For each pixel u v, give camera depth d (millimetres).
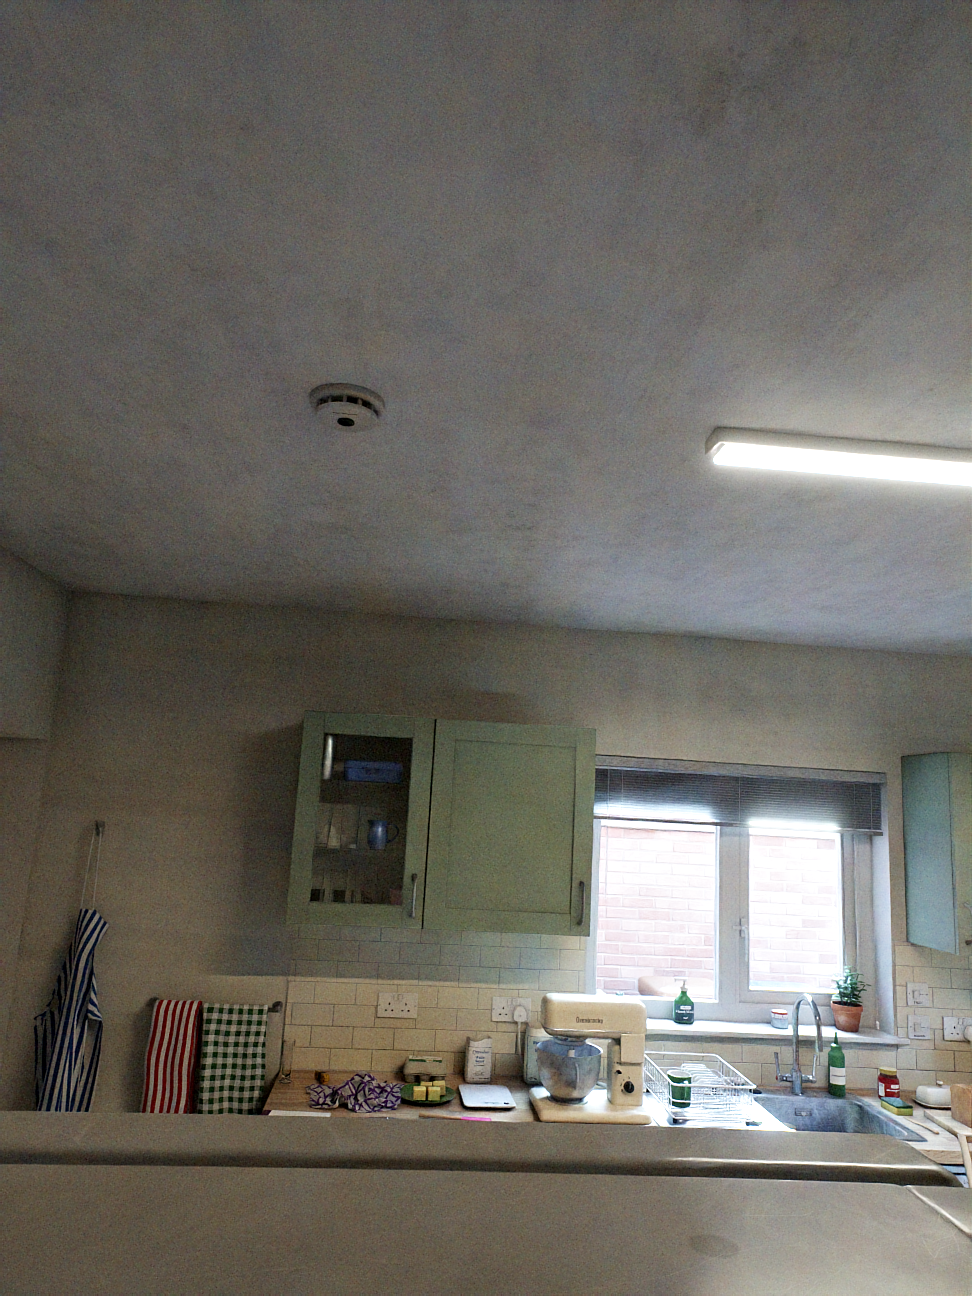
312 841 3074
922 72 906
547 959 3394
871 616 3159
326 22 884
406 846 3101
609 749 3558
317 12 874
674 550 2516
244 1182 253
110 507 2417
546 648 3602
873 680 3708
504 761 3188
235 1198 243
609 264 1237
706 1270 219
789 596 2947
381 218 1167
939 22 851
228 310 1408
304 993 3294
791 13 848
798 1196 266
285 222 1187
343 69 938
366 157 1061
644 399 1625
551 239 1190
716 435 1718
